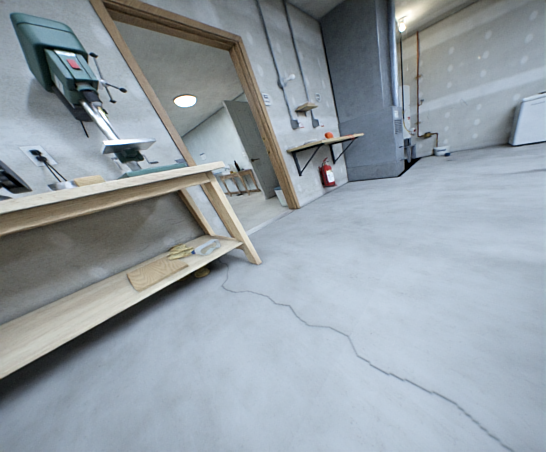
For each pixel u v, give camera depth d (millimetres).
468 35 2901
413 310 671
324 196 2657
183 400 561
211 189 994
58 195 550
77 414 592
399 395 462
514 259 788
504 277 716
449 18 2912
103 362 762
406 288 772
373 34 2112
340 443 409
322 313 748
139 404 578
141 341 824
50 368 795
